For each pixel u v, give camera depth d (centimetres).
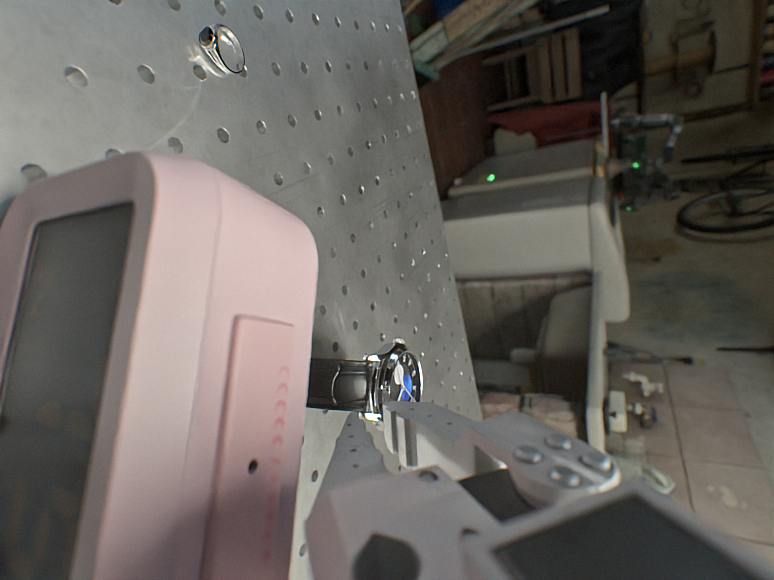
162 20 15.8
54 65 12.6
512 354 171.2
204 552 7.9
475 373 206.6
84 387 8.6
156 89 15.5
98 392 8.3
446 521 8.0
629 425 153.9
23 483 9.0
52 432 8.9
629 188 262.5
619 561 5.0
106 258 9.1
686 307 215.0
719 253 258.8
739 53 370.0
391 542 7.7
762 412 146.8
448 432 12.9
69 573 7.7
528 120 325.0
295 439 10.3
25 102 12.0
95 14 13.7
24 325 10.4
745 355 173.9
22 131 11.9
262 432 9.1
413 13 230.9
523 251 190.3
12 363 10.3
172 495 7.5
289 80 22.0
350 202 26.8
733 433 140.6
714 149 406.6
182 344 7.8
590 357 121.9
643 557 5.0
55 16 12.7
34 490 8.8
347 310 26.0
